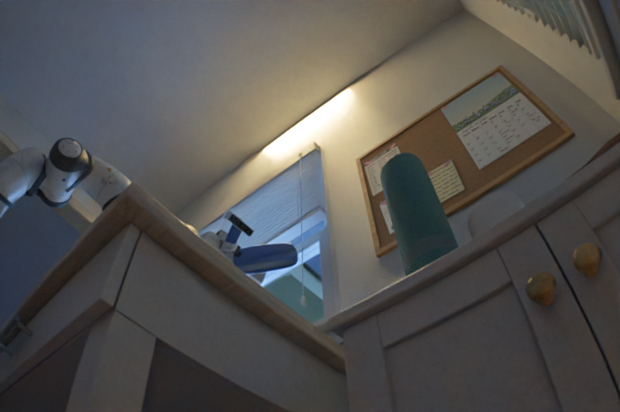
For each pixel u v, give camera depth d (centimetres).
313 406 61.0
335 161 174.3
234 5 189.6
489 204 58.7
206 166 245.1
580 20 71.5
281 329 64.7
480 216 59.0
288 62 209.5
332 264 133.7
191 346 48.4
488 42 156.2
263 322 63.2
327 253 148.6
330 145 186.3
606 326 32.5
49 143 226.4
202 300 54.7
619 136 44.8
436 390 42.4
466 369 41.7
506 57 141.5
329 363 71.2
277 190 185.2
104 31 191.0
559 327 36.4
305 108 225.6
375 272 119.0
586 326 34.2
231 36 199.4
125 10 185.5
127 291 44.7
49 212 260.8
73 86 208.0
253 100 221.6
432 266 52.0
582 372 31.6
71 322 43.9
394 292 53.4
